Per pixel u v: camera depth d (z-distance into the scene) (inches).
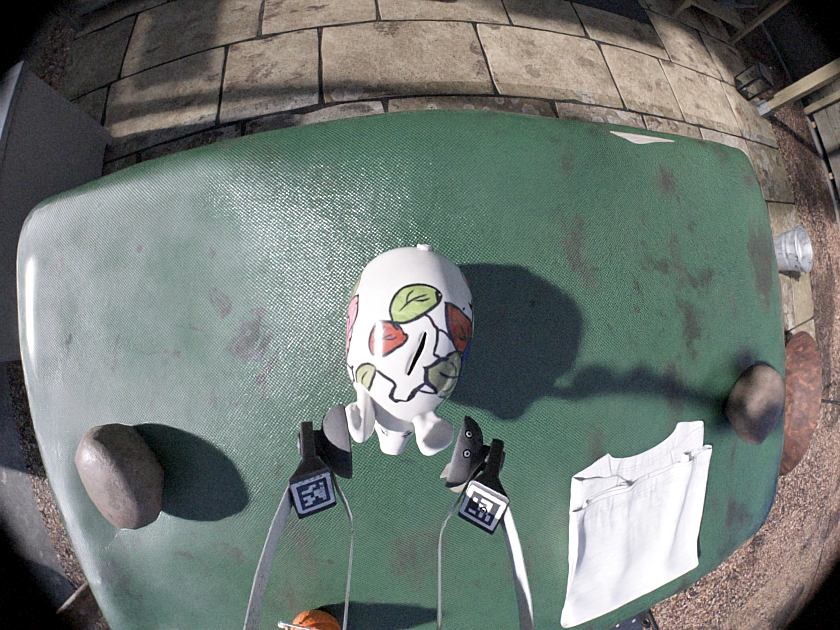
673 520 13.28
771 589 53.61
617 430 13.57
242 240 11.60
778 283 15.73
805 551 57.31
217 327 11.37
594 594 12.67
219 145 11.46
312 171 11.96
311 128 12.08
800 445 38.64
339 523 11.60
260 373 11.54
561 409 13.18
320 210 12.09
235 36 39.46
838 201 67.26
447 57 44.33
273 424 11.51
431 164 12.57
